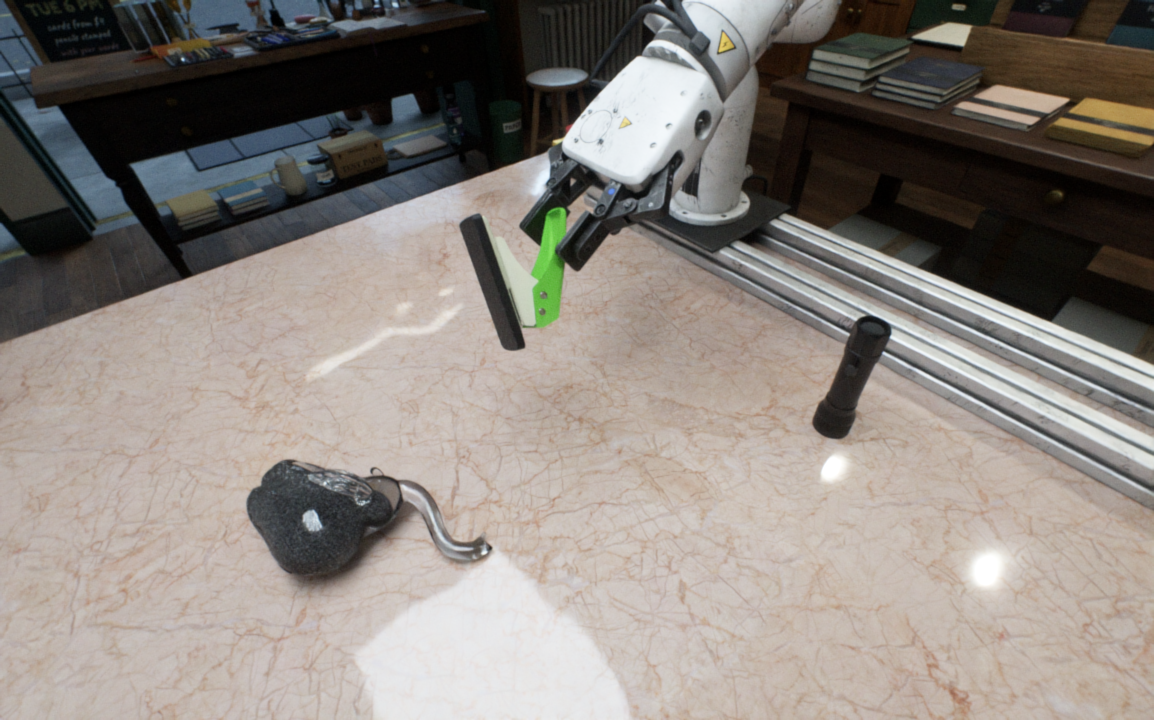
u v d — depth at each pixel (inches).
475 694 14.51
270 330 26.54
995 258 60.77
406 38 84.78
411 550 17.66
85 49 136.62
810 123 52.01
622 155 15.37
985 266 61.96
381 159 97.69
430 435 21.26
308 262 31.14
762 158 113.65
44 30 131.82
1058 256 56.07
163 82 67.60
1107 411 21.10
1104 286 62.53
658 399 22.31
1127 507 18.01
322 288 29.12
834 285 27.88
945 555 16.98
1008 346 23.13
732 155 27.25
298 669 15.10
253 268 30.84
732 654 15.04
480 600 16.38
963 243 70.34
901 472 19.31
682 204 29.90
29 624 16.26
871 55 46.96
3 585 17.20
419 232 33.36
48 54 133.69
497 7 116.79
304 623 16.03
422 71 88.93
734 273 27.86
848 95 47.73
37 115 150.68
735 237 28.30
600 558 17.25
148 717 14.34
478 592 16.56
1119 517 17.75
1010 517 17.87
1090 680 14.31
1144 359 45.80
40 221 90.80
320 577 17.07
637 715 14.03
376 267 30.52
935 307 25.04
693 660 14.96
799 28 22.71
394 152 103.07
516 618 15.95
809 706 14.06
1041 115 41.11
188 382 23.95
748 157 114.26
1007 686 14.26
